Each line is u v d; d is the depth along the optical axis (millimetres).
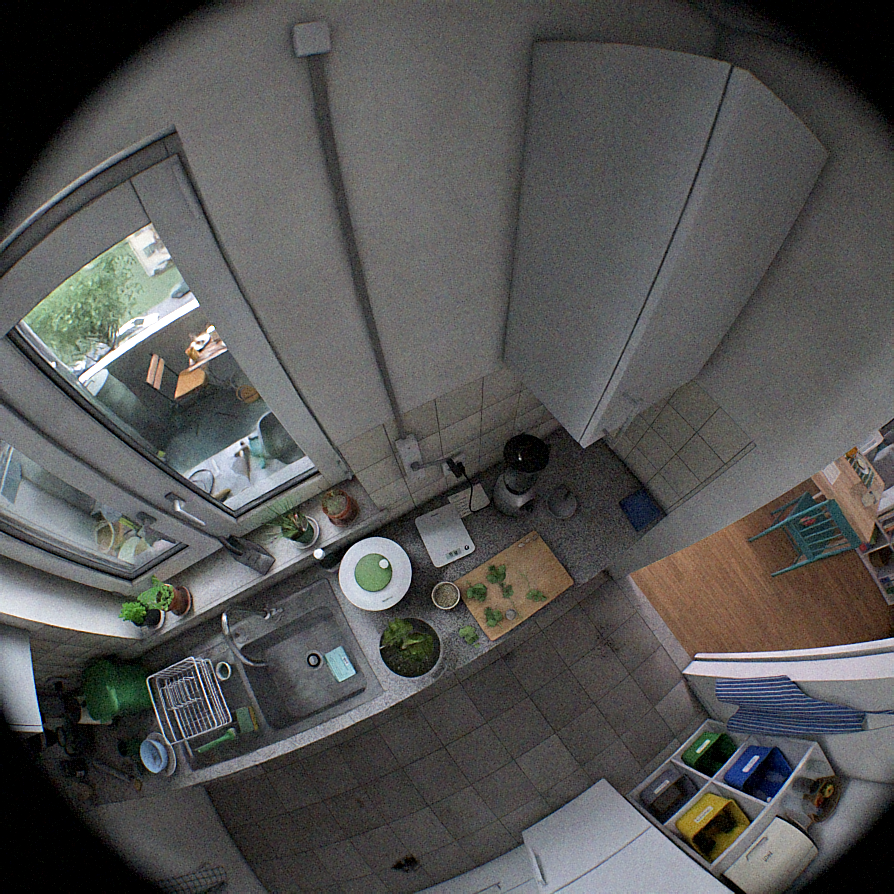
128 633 771
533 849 1014
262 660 803
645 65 187
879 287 333
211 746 758
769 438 756
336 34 167
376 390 705
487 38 231
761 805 672
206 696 789
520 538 1268
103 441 477
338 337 543
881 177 207
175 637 972
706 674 1479
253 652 1060
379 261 470
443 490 1334
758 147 211
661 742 1487
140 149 210
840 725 606
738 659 1355
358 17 158
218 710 857
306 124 248
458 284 597
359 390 675
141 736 711
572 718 1610
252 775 1286
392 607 1124
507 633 1090
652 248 351
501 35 231
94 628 624
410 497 1216
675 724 1539
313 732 870
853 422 507
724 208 286
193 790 1066
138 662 878
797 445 679
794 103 252
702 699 1569
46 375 312
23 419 301
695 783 1201
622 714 1605
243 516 1008
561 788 1381
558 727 1584
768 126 185
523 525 1295
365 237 423
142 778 606
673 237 322
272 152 254
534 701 1670
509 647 1838
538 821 1269
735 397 810
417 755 1486
